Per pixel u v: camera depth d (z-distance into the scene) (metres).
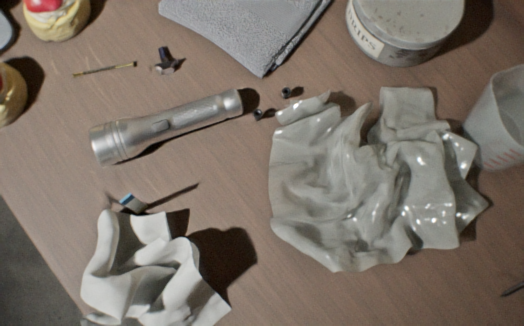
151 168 0.592
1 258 1.458
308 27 0.616
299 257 0.573
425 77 0.615
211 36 0.606
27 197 0.585
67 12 0.589
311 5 0.617
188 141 0.599
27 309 1.430
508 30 0.629
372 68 0.617
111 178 0.590
